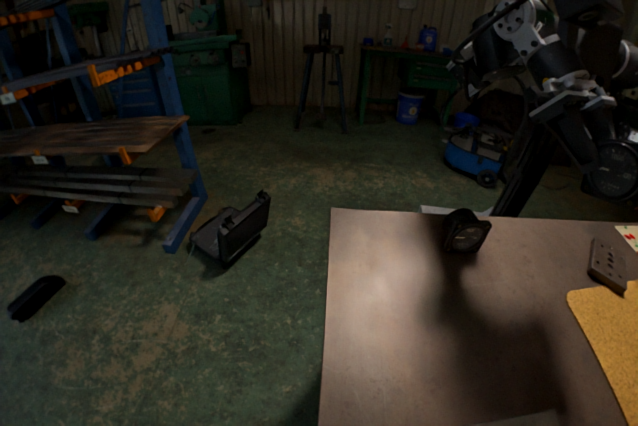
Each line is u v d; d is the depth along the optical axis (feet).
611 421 0.488
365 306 0.973
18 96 2.759
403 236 1.272
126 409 2.421
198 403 2.628
